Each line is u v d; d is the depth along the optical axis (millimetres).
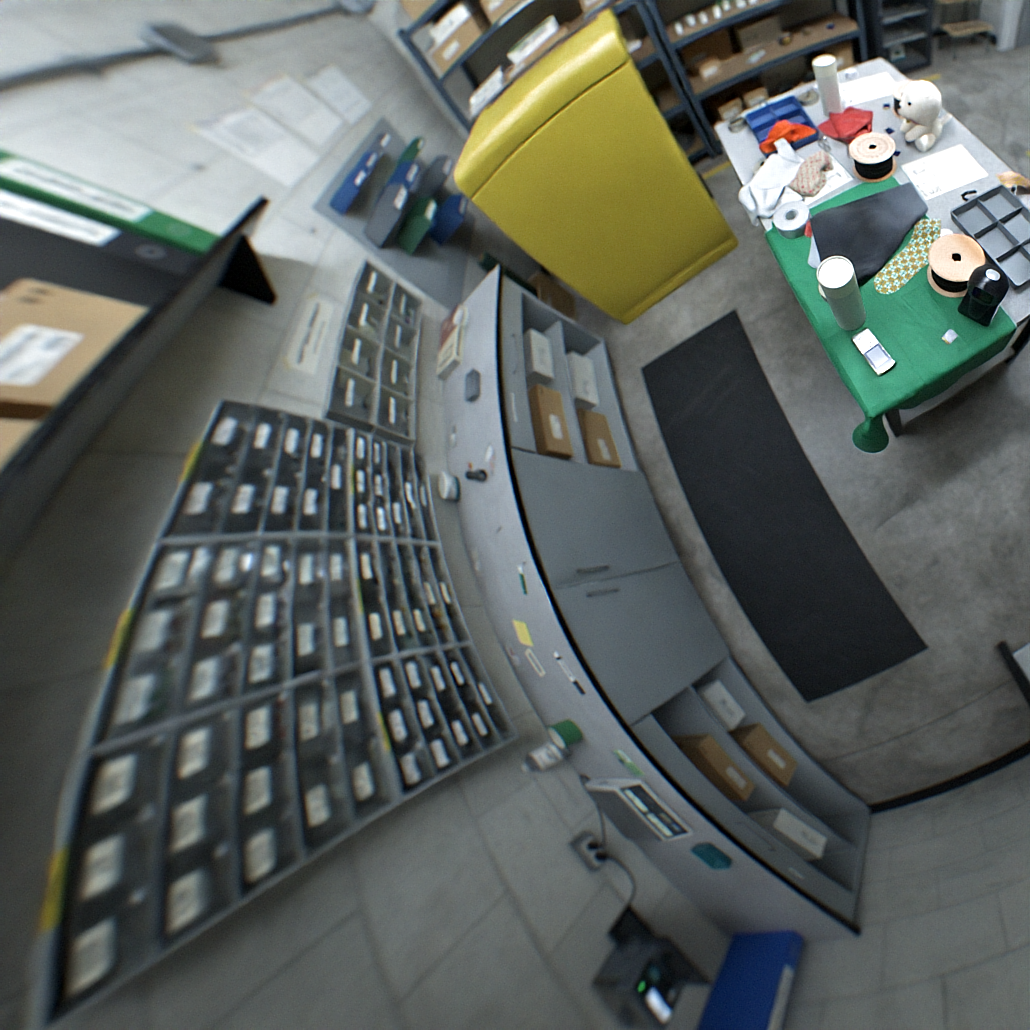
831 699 1133
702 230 1723
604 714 418
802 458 1554
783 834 430
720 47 1865
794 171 1046
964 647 1237
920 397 867
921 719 1093
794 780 841
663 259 1679
